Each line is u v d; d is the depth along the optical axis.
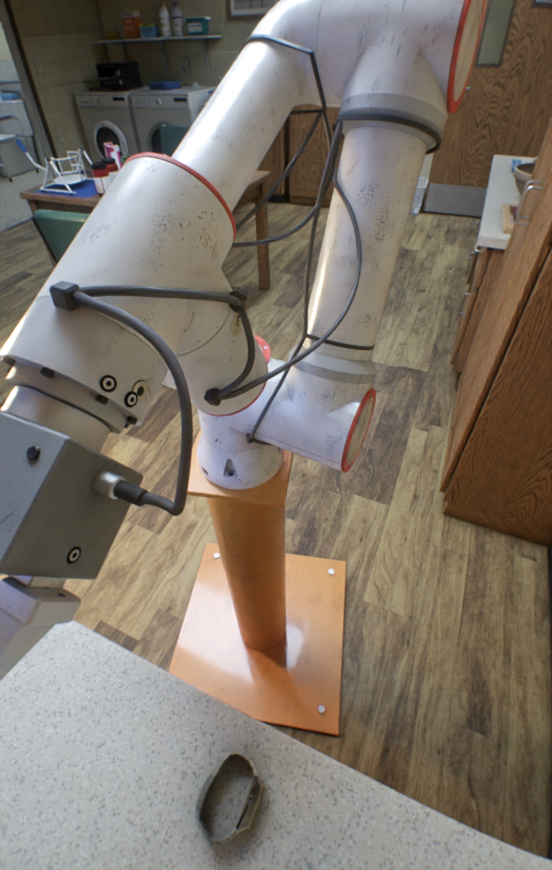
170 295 0.210
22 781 0.383
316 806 0.368
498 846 0.343
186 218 0.223
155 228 0.214
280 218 3.979
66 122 4.302
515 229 1.445
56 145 4.272
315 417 0.505
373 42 0.387
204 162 0.379
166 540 1.520
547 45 2.957
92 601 1.360
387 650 1.234
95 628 1.298
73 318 0.193
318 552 1.473
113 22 4.276
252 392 0.352
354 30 0.389
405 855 0.342
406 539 1.500
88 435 0.206
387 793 0.373
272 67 0.413
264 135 0.419
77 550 0.192
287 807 0.368
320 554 1.467
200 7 3.894
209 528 1.553
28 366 0.195
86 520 0.194
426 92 0.388
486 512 1.471
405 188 0.433
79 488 0.184
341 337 0.482
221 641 1.253
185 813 0.366
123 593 1.379
